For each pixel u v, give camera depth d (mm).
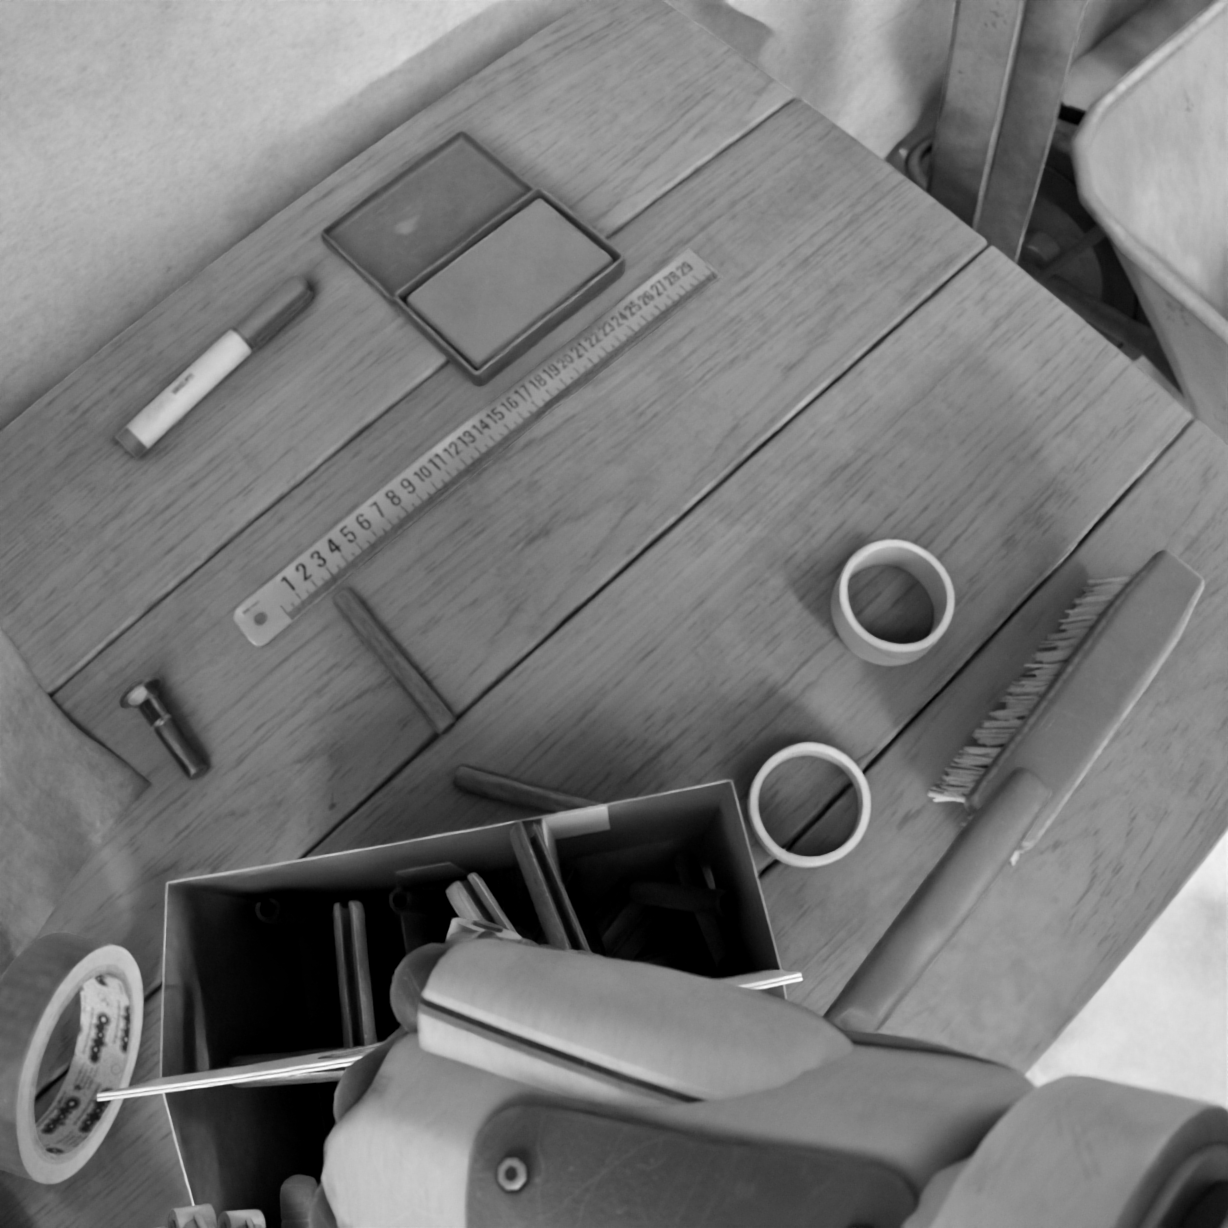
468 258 591
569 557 551
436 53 698
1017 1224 65
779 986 335
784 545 552
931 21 1197
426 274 588
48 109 519
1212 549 549
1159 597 478
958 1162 78
